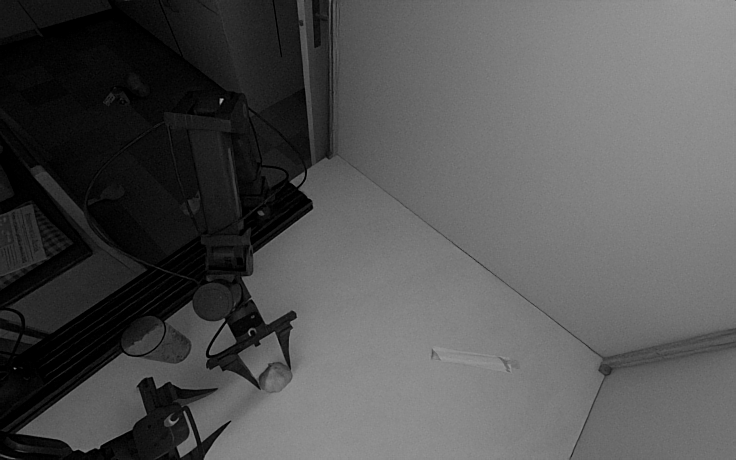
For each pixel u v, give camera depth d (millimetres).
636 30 388
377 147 886
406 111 729
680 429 502
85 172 2019
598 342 758
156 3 2279
